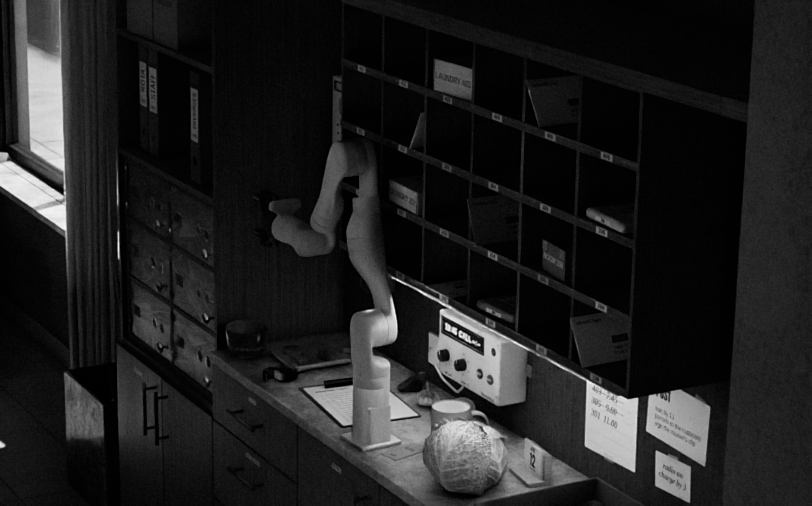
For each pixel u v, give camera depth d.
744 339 1.688
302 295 5.707
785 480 1.661
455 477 4.554
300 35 5.500
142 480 6.228
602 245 4.236
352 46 5.048
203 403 5.749
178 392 5.864
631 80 3.660
